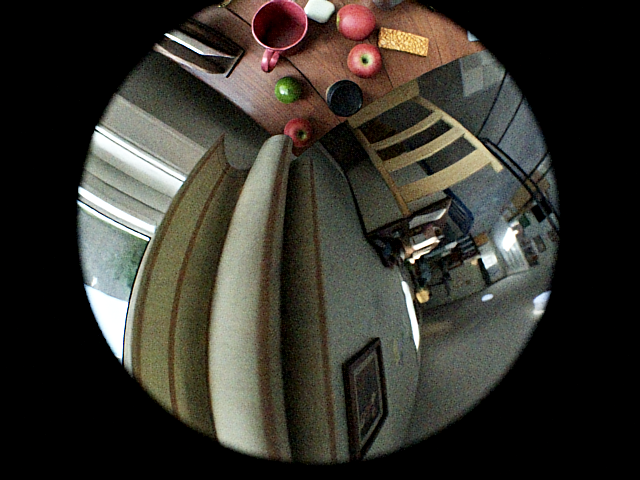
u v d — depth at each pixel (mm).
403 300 1321
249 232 84
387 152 1031
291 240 126
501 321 872
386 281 953
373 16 80
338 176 1048
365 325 443
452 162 1178
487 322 1131
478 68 333
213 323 57
